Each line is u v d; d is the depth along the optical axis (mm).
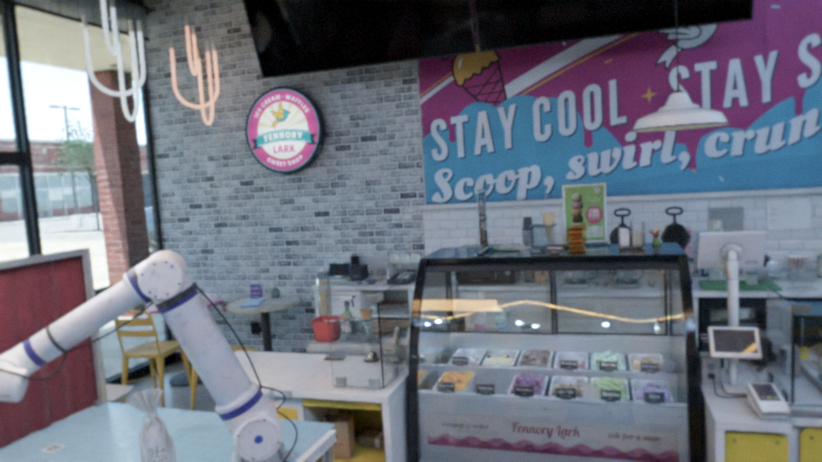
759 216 4322
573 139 4771
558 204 4748
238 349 4878
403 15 4458
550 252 2814
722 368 2624
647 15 4026
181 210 5987
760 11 4281
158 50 5870
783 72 4278
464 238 5013
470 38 4404
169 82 5870
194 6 5694
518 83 4854
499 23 4303
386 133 5245
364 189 5364
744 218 4354
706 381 2466
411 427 2704
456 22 4380
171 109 5896
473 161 5035
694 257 4485
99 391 2943
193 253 5998
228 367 1933
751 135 4384
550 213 2897
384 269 5388
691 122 2165
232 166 5753
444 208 5015
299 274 5657
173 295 1847
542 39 4274
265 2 4696
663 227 4531
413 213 5248
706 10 3919
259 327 5855
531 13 4216
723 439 2128
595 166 4742
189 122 5848
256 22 4789
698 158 4510
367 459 2773
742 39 4335
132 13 5617
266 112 5460
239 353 3306
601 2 4066
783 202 4263
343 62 4746
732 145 4430
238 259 5844
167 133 5940
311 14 4641
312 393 2630
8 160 4475
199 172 5874
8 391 1742
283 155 5454
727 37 4363
